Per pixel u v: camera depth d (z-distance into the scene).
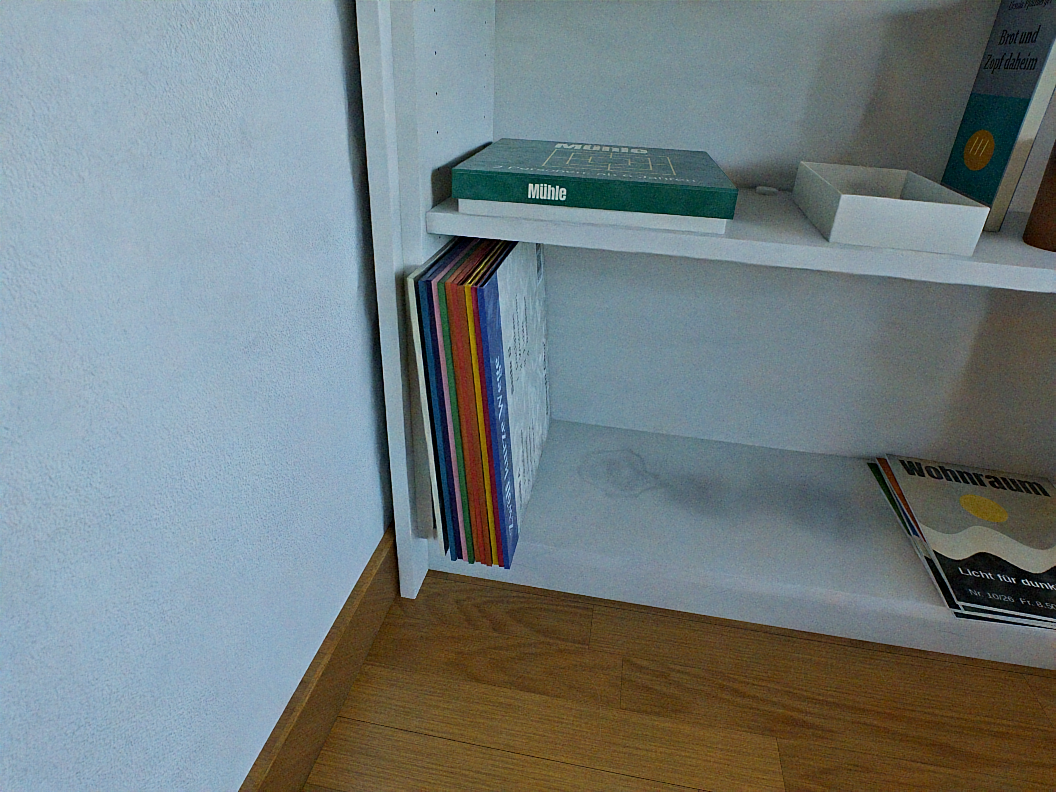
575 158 0.617
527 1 0.690
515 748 0.590
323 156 0.477
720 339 0.835
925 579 0.674
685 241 0.524
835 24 0.649
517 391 0.671
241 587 0.437
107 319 0.294
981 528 0.727
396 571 0.740
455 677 0.655
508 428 0.632
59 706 0.292
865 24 0.644
